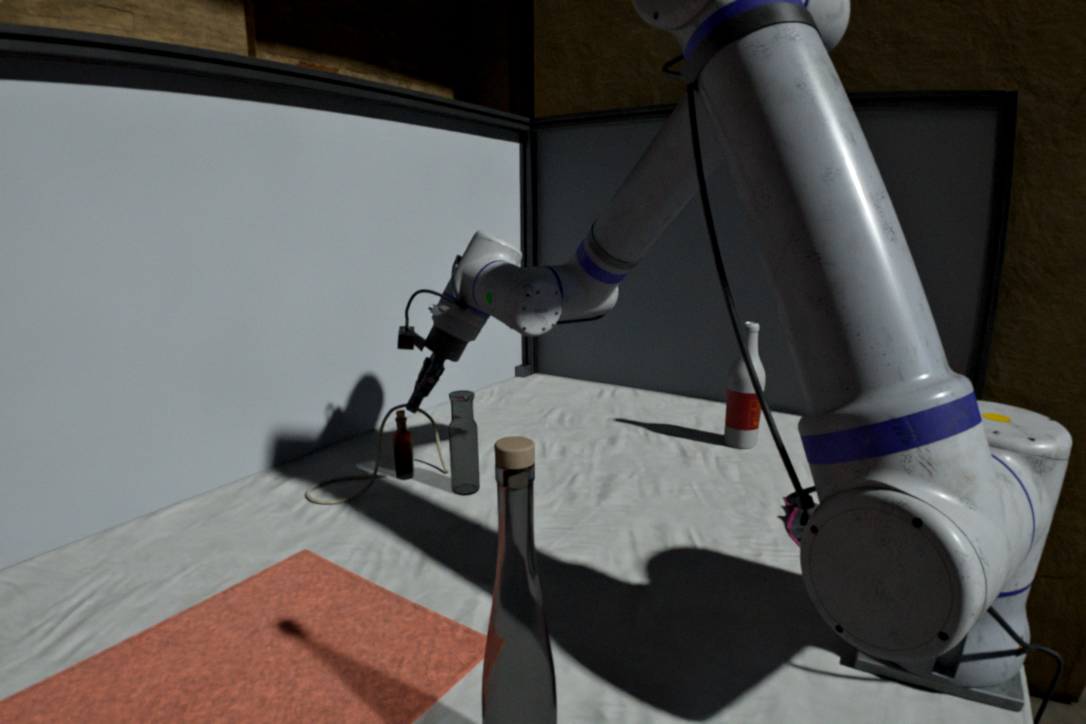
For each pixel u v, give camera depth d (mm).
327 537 925
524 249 1838
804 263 484
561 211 1777
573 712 577
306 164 1160
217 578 801
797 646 660
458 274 1055
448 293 1059
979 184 1167
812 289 482
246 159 1047
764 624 704
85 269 841
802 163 477
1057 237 1193
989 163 1144
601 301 1041
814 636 675
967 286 1230
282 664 632
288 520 977
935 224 1239
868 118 1264
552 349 1911
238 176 1040
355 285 1319
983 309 1190
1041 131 1159
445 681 616
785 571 816
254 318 1117
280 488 1100
